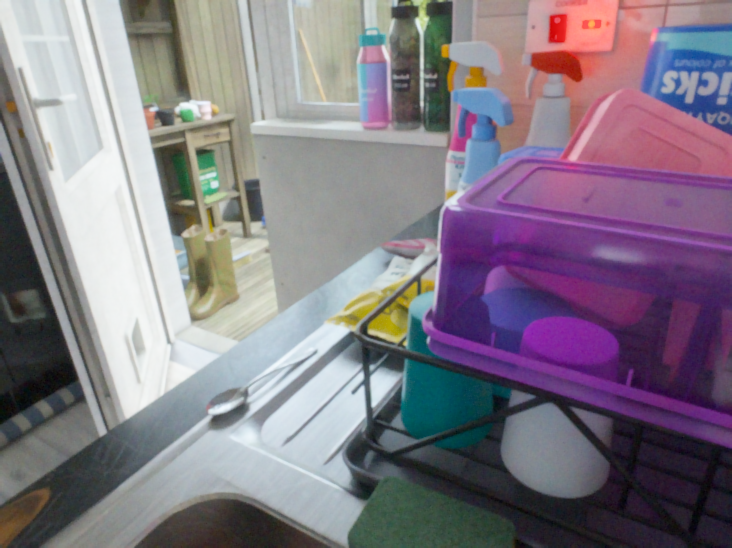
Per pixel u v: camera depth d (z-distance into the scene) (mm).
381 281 615
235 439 433
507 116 728
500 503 363
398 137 1129
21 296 1761
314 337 569
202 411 471
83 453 430
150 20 3082
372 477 372
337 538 343
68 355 1944
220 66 3587
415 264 617
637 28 835
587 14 855
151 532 360
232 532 393
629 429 422
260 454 416
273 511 367
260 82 1402
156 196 2147
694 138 416
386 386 498
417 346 359
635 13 829
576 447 317
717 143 412
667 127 419
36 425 1845
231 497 381
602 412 271
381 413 415
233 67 3688
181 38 3172
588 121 471
